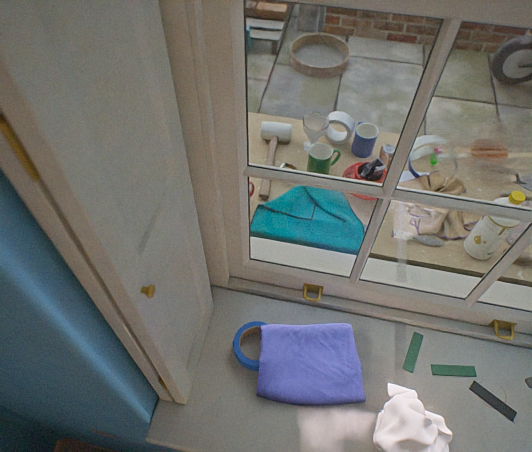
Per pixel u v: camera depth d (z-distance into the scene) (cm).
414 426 82.2
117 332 62.0
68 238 41.9
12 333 54.5
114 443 136.3
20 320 49.1
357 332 102.5
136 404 81.1
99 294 51.9
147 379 84.7
